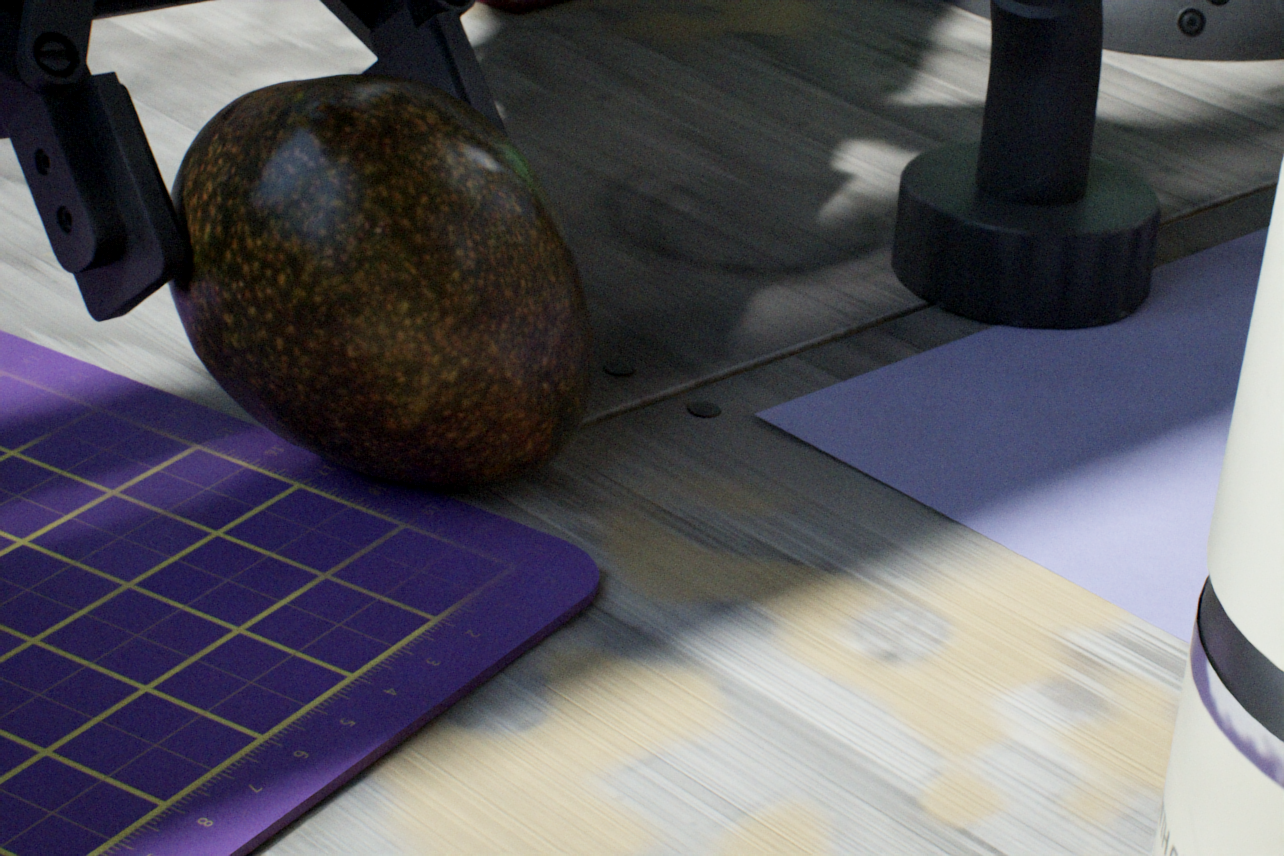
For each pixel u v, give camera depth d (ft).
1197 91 2.902
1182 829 0.978
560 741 1.750
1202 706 0.962
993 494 2.084
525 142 2.597
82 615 1.799
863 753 1.773
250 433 2.033
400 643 1.809
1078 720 1.832
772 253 2.434
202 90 2.627
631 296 2.329
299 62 2.715
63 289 2.232
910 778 1.754
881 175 2.615
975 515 2.053
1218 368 2.315
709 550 1.976
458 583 1.881
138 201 1.866
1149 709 1.853
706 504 2.033
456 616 1.844
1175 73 2.943
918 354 2.280
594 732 1.763
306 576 1.869
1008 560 2.007
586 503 2.017
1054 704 1.846
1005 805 1.739
